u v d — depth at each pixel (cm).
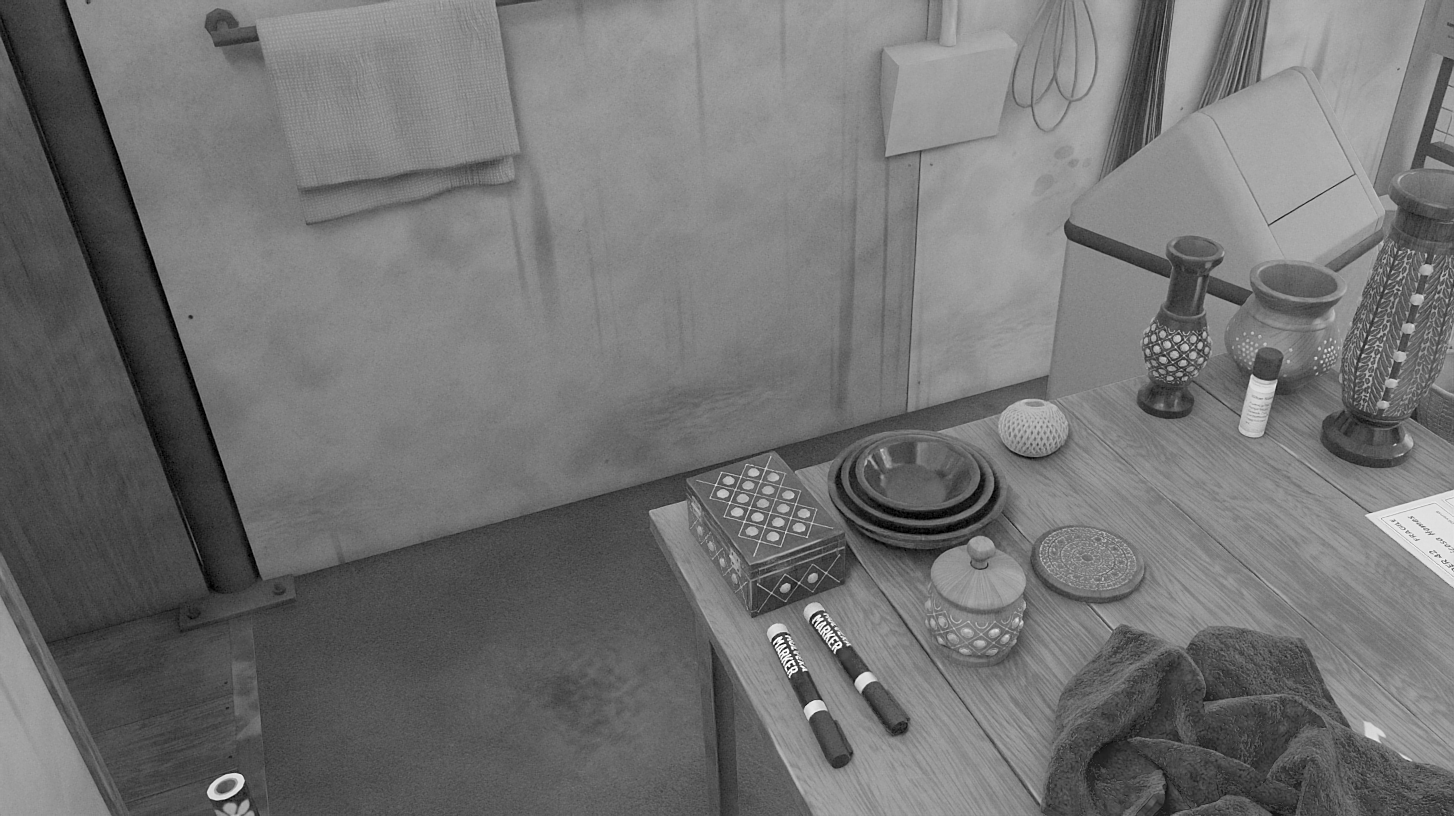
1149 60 236.3
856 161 225.9
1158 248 187.3
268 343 201.2
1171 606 100.1
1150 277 190.5
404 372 213.4
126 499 206.1
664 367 233.6
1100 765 86.0
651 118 206.1
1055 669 94.8
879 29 213.5
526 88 195.3
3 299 182.1
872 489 105.2
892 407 261.4
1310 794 78.2
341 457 217.4
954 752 88.4
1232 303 181.0
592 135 203.7
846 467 109.0
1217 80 245.0
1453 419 237.9
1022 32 224.9
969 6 217.9
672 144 210.0
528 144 200.3
